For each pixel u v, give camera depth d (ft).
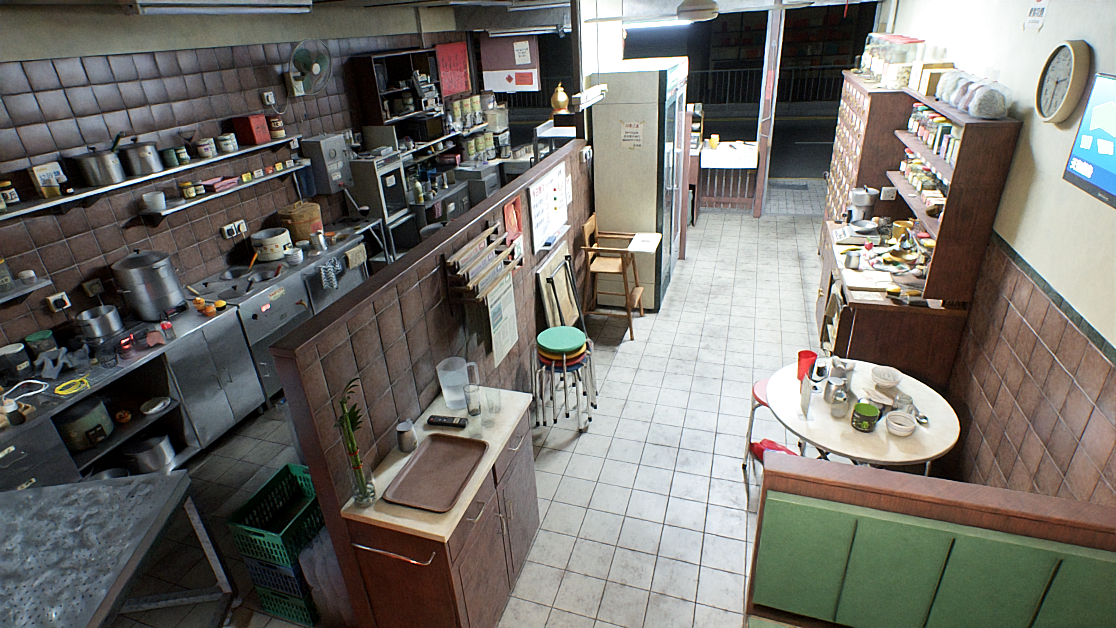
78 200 10.337
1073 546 5.020
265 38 14.605
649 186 14.847
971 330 9.500
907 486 5.411
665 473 10.629
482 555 7.243
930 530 5.303
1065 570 5.034
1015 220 8.301
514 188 10.688
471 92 25.318
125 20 11.374
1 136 9.663
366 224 17.093
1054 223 7.241
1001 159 8.597
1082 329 6.447
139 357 10.252
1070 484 6.407
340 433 6.463
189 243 13.103
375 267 18.809
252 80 14.341
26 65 9.906
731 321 15.669
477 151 23.227
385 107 18.560
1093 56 6.724
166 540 9.967
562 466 10.978
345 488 6.625
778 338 14.700
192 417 11.331
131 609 8.435
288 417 8.640
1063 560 5.002
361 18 18.006
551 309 12.636
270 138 14.173
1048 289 7.239
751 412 10.082
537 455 11.306
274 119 14.327
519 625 8.121
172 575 9.292
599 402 12.741
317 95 16.498
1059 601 5.177
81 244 10.973
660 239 15.377
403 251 19.214
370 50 18.555
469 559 6.872
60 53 10.370
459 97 22.744
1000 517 5.166
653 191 14.869
